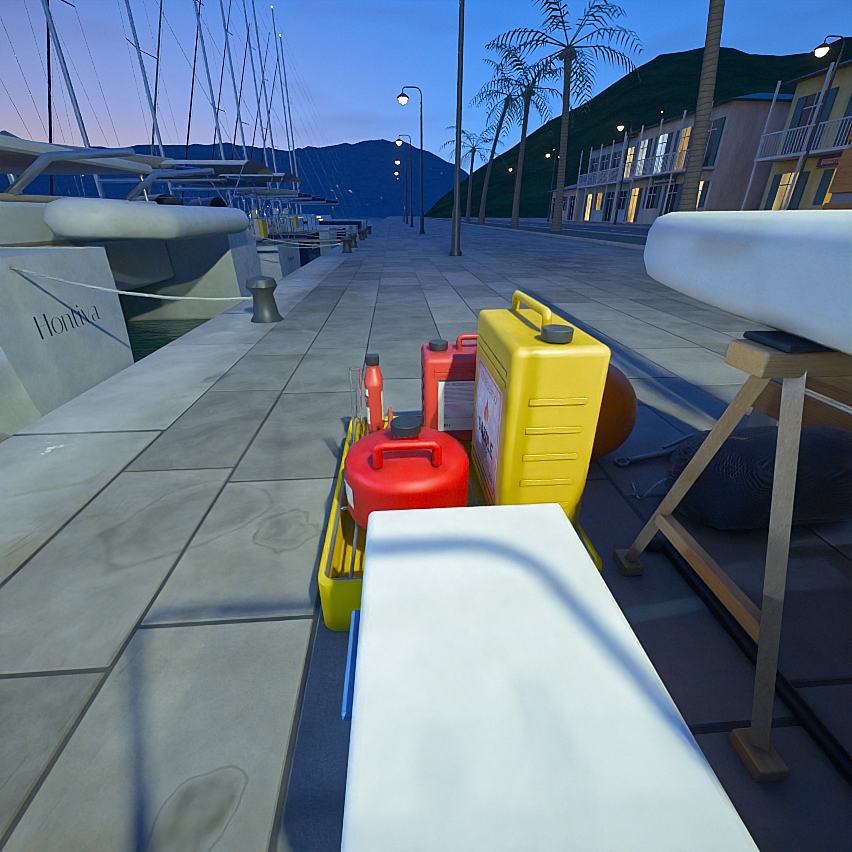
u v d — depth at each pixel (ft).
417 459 2.891
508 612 1.514
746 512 3.577
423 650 1.383
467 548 1.805
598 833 0.974
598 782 1.061
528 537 1.866
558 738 1.150
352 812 1.010
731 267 2.070
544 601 1.557
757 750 2.098
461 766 1.092
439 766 1.092
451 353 3.972
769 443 3.543
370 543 1.836
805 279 1.642
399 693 1.259
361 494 2.877
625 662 1.345
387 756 1.112
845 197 4.000
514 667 1.331
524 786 1.054
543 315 2.630
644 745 1.135
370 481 2.806
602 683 1.285
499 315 3.138
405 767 1.090
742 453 3.480
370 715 1.204
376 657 1.361
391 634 1.435
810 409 4.358
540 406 2.518
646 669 1.324
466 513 2.016
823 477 3.587
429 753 1.119
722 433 2.257
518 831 0.977
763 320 1.904
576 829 0.980
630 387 4.264
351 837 0.969
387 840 0.963
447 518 1.983
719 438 2.282
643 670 1.322
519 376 2.426
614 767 1.090
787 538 1.912
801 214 1.791
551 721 1.189
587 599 1.565
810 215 1.738
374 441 3.108
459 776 1.073
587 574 1.674
